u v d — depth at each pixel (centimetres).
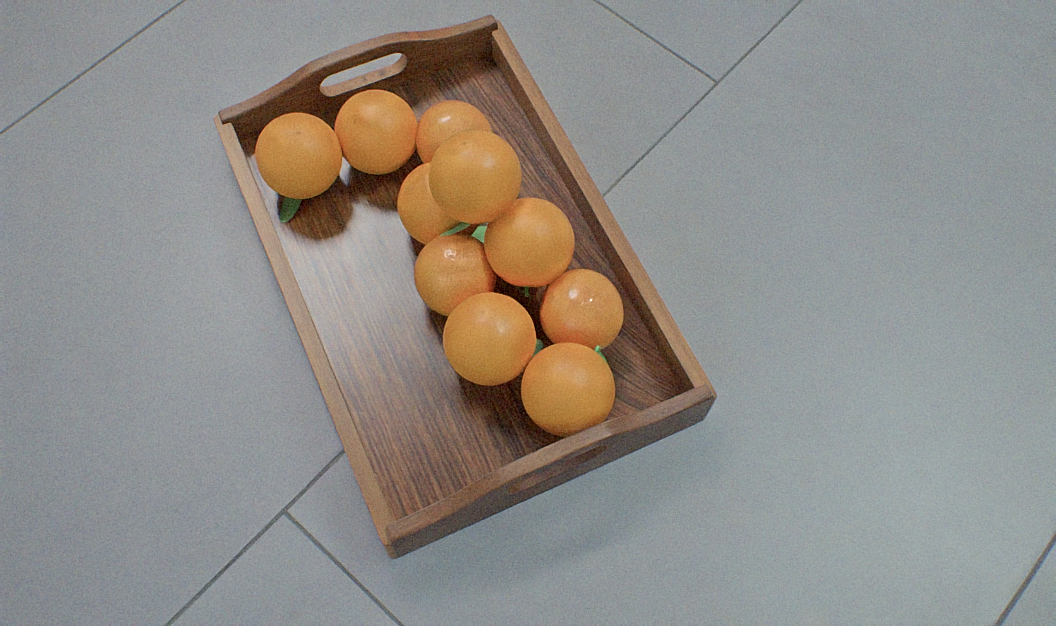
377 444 82.5
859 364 88.4
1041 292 91.8
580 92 101.2
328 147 87.3
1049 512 82.7
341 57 92.1
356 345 86.4
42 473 83.1
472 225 86.7
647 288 85.5
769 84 102.0
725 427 85.7
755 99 101.1
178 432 84.8
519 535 81.4
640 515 82.2
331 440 84.7
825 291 91.6
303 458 84.0
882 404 86.8
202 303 90.2
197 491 82.6
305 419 85.5
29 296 90.3
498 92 98.6
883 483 83.7
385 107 88.2
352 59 92.6
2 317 89.4
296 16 105.1
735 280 91.9
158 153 97.3
